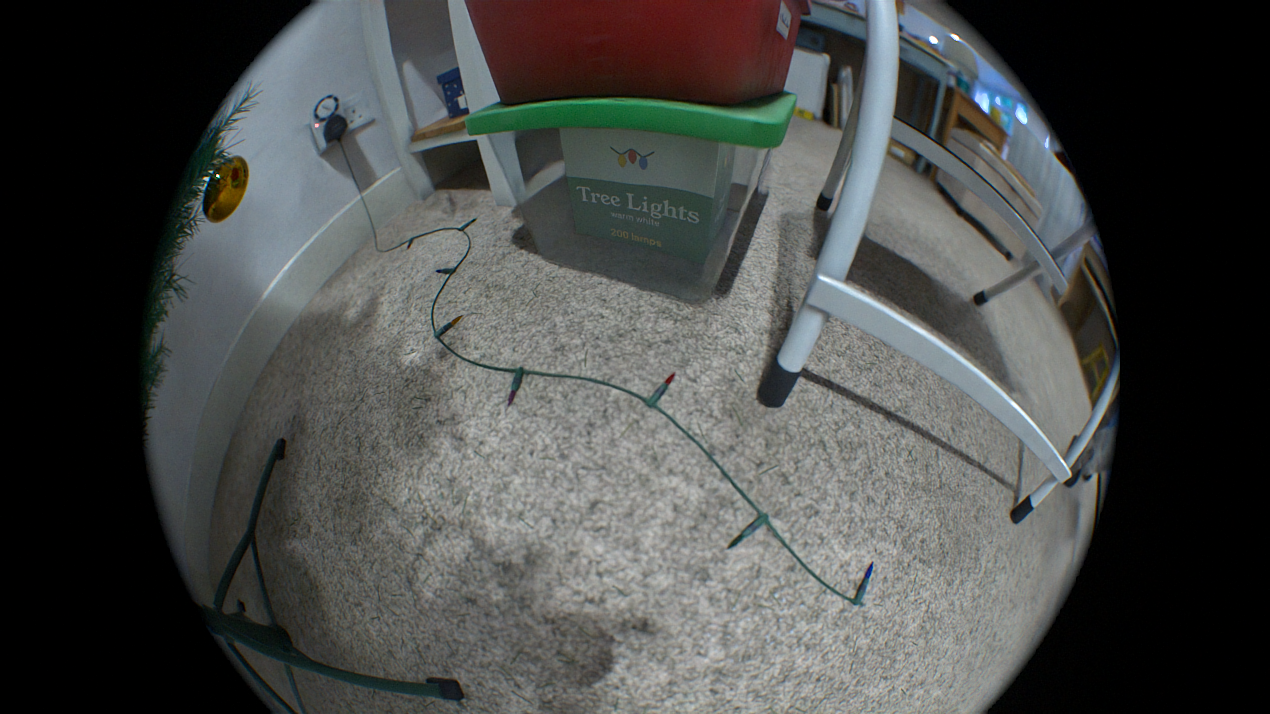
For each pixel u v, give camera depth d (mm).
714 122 134
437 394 273
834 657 134
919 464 209
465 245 403
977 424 217
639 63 133
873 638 134
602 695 139
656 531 208
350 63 173
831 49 729
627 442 244
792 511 207
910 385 255
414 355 300
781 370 223
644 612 176
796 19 147
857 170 119
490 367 283
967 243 473
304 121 182
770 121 128
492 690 135
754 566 188
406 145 411
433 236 434
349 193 396
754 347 286
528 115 170
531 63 151
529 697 135
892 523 186
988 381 117
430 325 322
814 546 190
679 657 156
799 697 119
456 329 315
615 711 130
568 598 183
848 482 213
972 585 119
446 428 254
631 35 113
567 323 309
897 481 205
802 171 539
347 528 196
